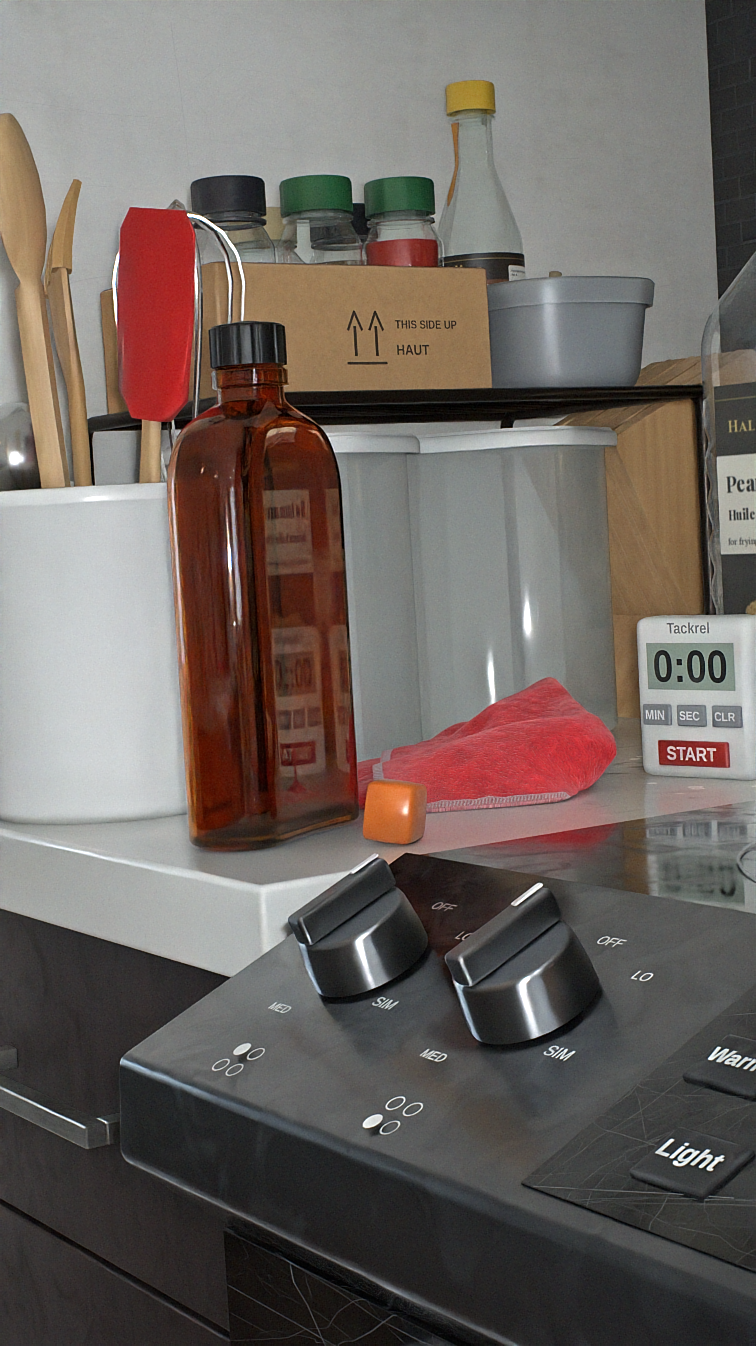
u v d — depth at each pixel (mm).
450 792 942
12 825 973
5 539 959
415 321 1121
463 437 1166
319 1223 627
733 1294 481
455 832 874
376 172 1298
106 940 933
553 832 859
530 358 1160
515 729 973
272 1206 649
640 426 1285
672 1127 551
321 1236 626
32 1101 928
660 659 1007
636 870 741
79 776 957
